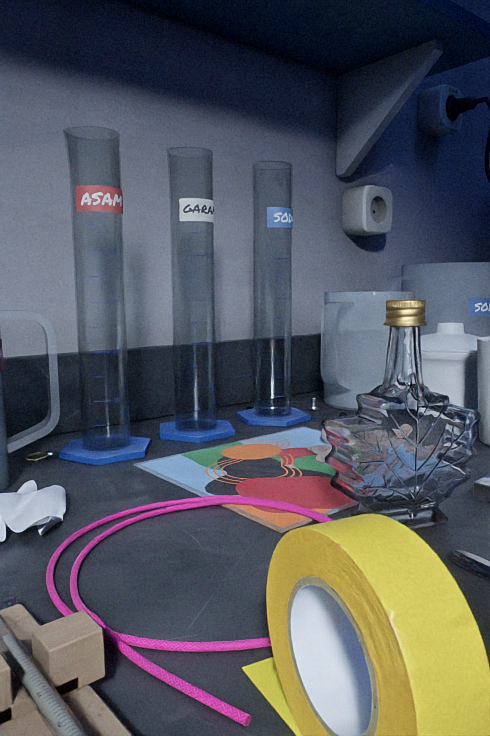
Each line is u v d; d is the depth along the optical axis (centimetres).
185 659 22.0
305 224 82.4
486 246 115.4
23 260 57.7
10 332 57.6
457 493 39.7
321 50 74.4
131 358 61.2
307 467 45.3
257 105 74.7
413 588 14.3
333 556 15.5
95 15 59.9
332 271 87.0
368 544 15.4
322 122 82.5
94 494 40.1
